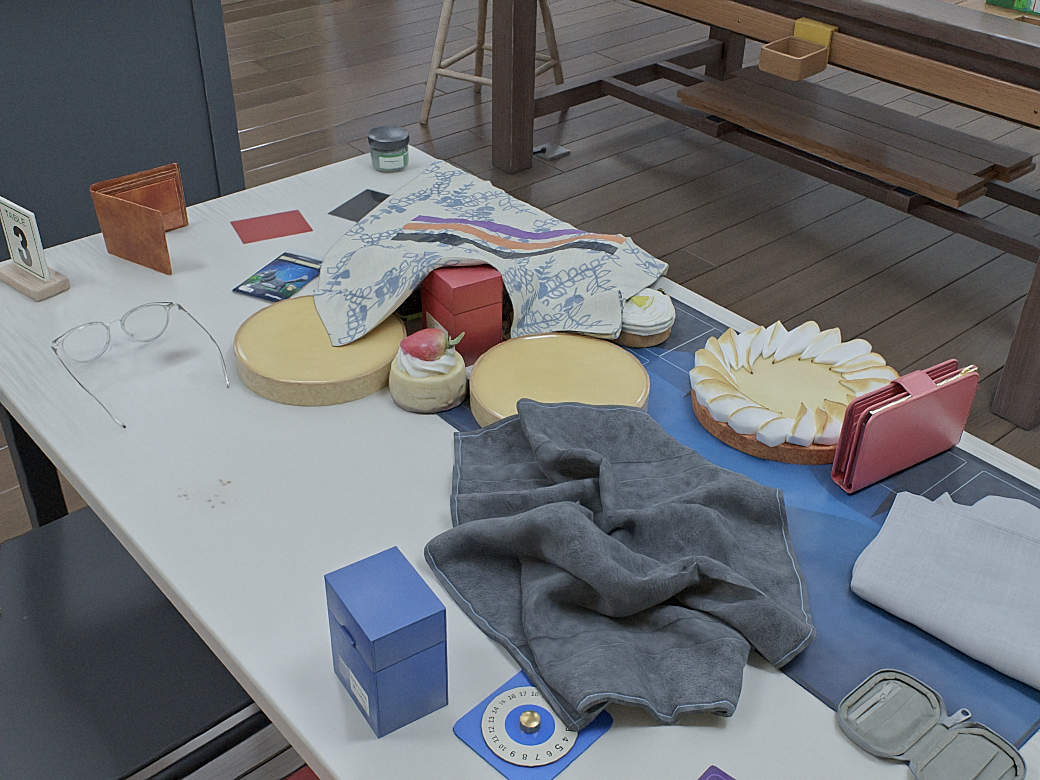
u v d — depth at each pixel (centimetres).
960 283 289.4
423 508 102.2
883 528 98.4
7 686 121.9
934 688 86.1
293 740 83.2
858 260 298.8
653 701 83.6
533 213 150.0
